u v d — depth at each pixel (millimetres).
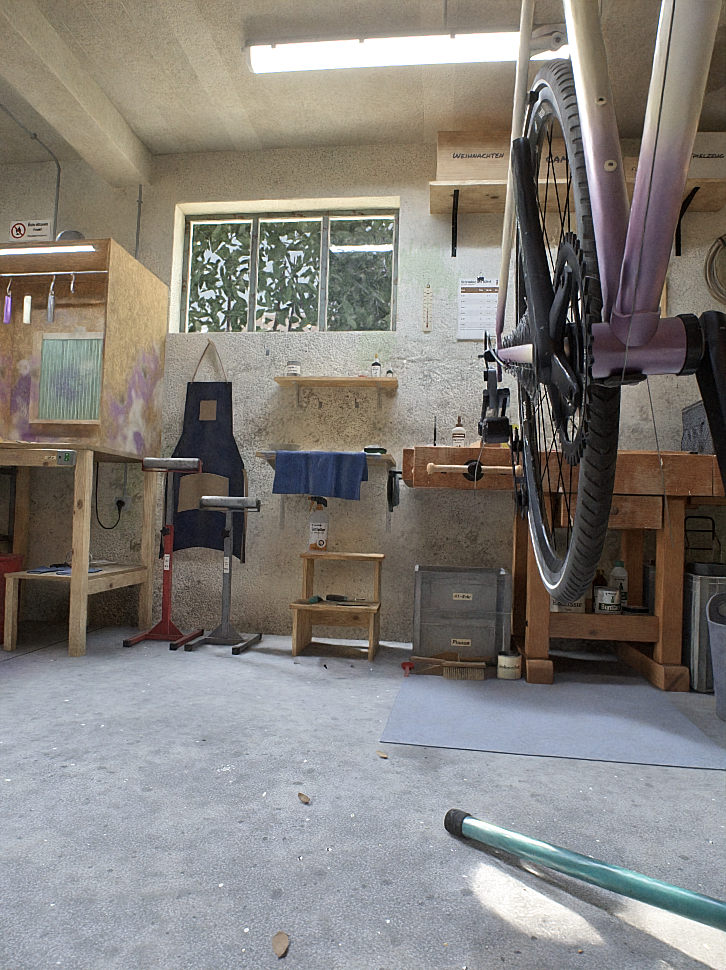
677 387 2833
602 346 434
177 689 2049
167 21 2263
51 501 3169
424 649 2552
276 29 2295
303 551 3007
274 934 862
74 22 2267
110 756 1471
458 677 2276
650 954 834
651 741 1672
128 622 3099
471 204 2877
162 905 917
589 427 548
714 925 807
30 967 771
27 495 3145
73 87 2445
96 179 3202
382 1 2149
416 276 2990
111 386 2604
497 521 2908
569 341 444
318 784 1364
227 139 3022
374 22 2249
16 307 3063
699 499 2272
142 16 2239
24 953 796
